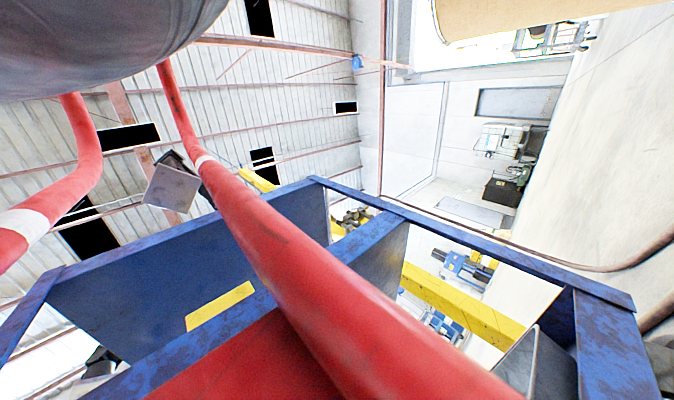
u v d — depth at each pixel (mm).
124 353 399
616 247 469
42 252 3888
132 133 3411
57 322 4272
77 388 352
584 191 852
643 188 447
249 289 297
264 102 6837
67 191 335
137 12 98
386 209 461
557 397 203
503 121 5593
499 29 865
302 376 110
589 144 1020
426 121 7500
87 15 89
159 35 136
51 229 3840
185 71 5025
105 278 341
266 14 5959
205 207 6339
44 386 4261
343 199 10710
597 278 497
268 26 6114
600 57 1431
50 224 267
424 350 76
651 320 280
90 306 334
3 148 3201
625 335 174
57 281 296
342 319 93
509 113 5497
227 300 279
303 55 7322
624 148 614
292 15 6571
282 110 7353
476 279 4764
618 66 940
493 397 60
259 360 119
